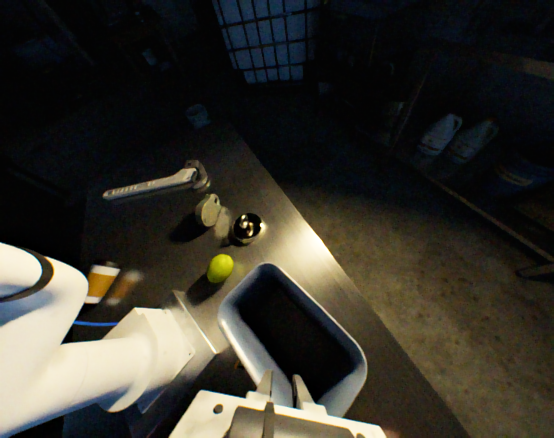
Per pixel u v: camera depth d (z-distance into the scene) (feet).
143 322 1.145
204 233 1.768
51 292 0.615
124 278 1.681
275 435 0.277
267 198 1.841
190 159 2.393
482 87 4.050
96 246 1.938
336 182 5.249
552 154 3.097
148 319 1.159
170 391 1.146
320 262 1.431
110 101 11.548
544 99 3.426
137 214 2.065
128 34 7.772
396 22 3.788
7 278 0.469
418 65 4.877
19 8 15.046
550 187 3.079
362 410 0.996
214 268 1.351
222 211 1.863
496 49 2.264
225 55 11.884
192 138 2.632
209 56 12.336
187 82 9.819
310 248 1.501
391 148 4.426
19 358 0.586
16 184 5.628
